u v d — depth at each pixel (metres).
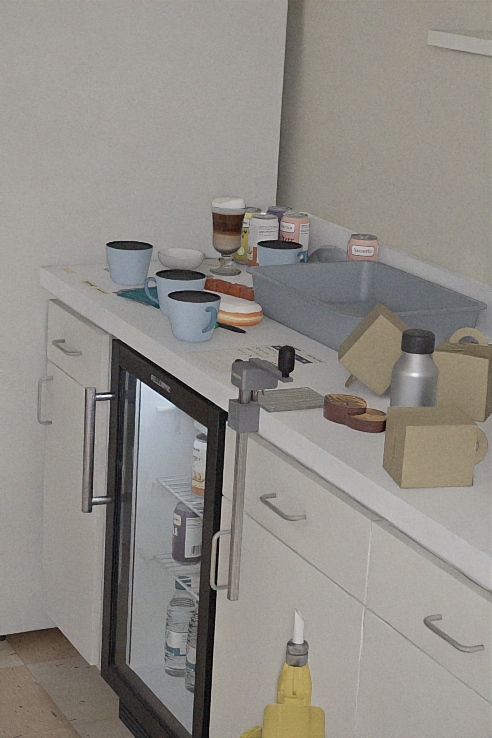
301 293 3.089
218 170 3.757
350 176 3.630
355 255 3.449
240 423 2.655
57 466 3.625
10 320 3.632
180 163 3.711
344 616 2.499
